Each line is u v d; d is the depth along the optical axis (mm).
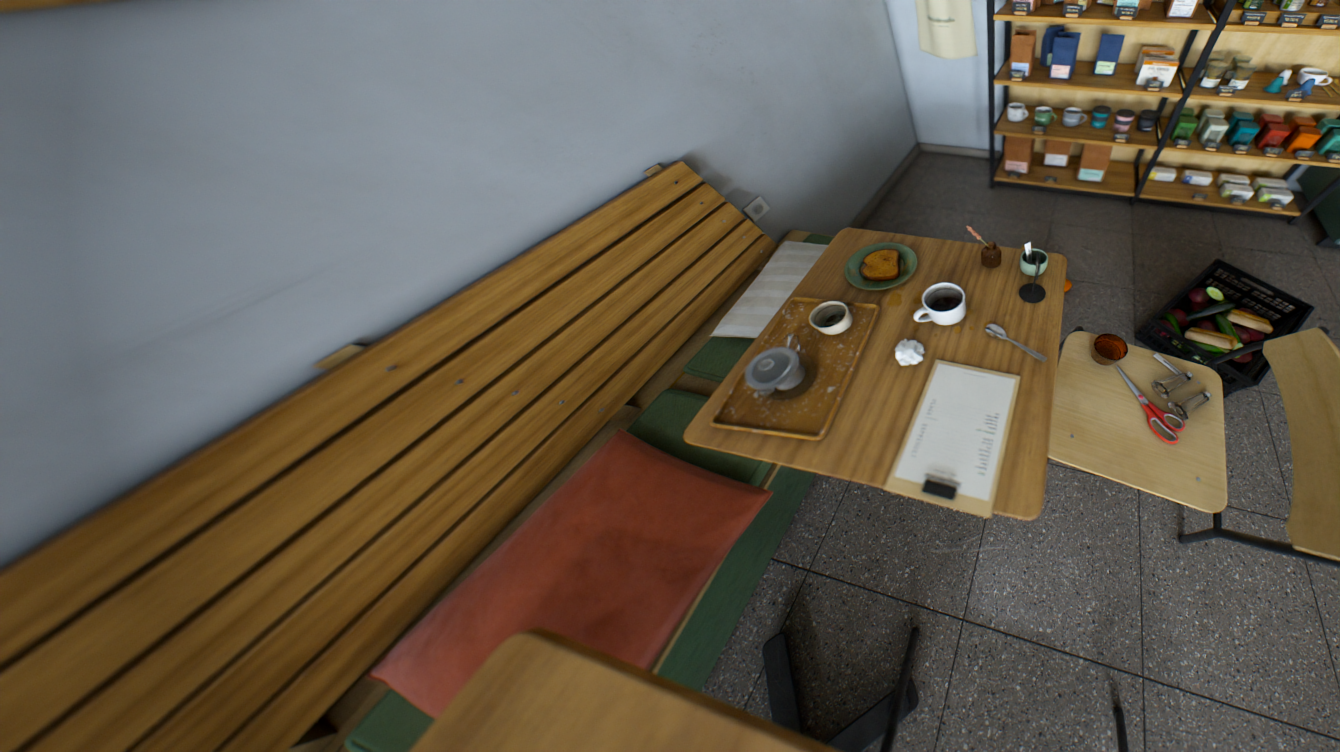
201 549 468
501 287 688
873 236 1028
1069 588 952
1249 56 1642
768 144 1278
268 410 505
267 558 513
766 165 1289
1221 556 996
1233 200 1941
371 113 545
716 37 1021
